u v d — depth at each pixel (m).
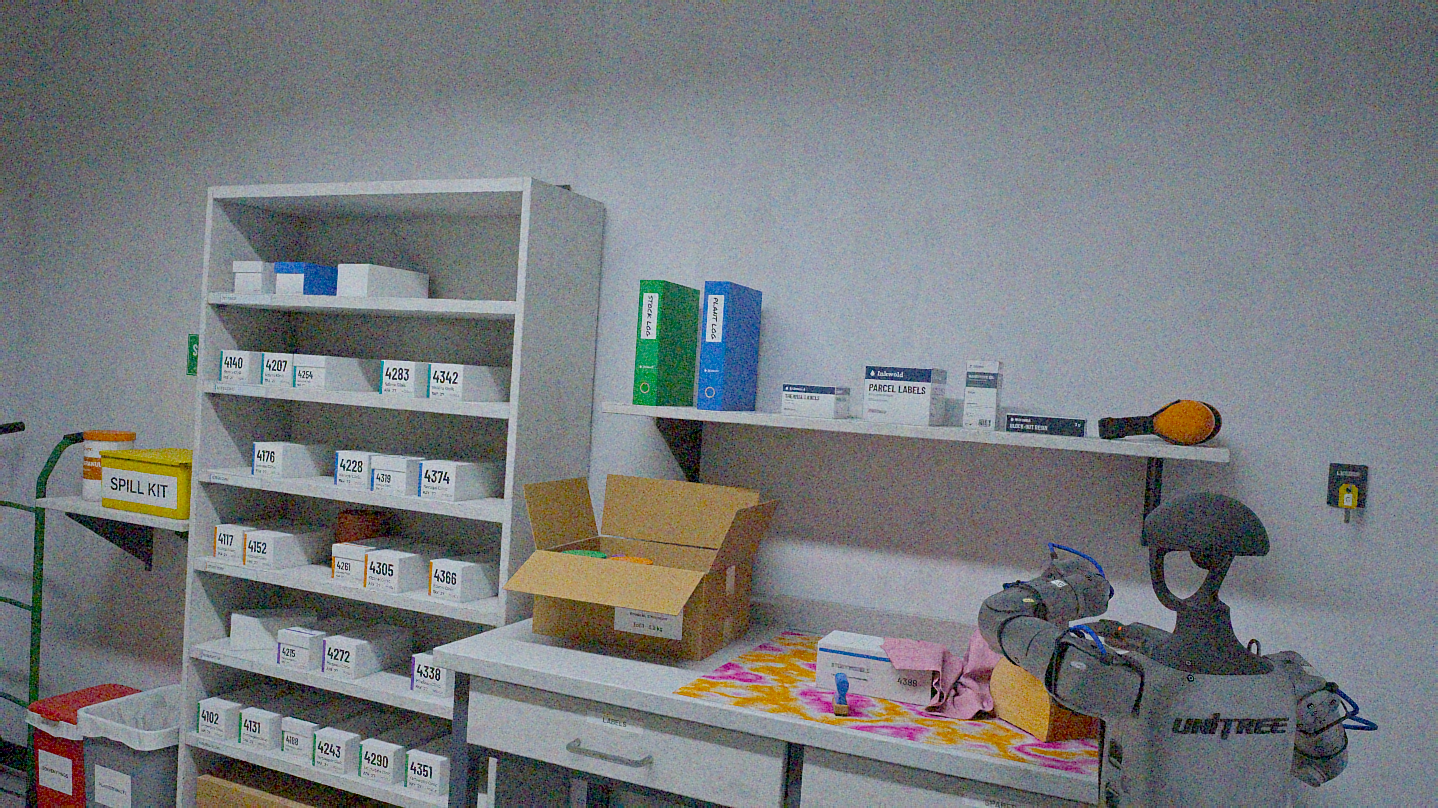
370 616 2.733
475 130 2.633
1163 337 1.980
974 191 2.127
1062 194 2.057
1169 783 1.183
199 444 2.588
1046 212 2.069
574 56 2.516
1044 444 1.848
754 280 2.322
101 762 2.664
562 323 2.335
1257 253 1.916
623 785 1.794
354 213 2.691
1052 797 1.490
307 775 2.436
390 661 2.527
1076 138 2.047
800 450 2.275
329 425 2.795
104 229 3.202
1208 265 1.949
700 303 2.375
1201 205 1.955
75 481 3.248
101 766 2.664
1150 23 1.993
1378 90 1.838
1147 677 1.202
